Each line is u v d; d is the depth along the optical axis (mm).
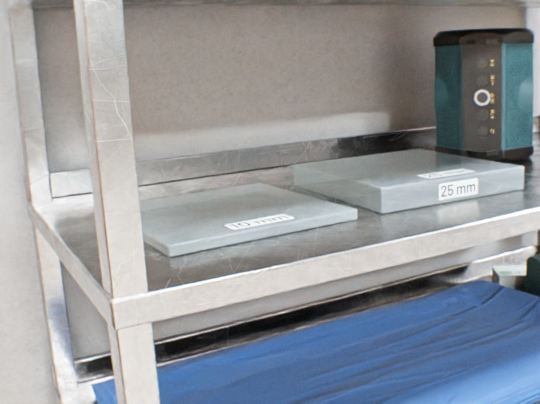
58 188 765
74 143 797
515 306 937
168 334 896
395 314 938
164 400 741
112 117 398
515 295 955
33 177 734
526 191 663
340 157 946
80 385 805
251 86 897
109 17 388
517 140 827
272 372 802
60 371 783
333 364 815
